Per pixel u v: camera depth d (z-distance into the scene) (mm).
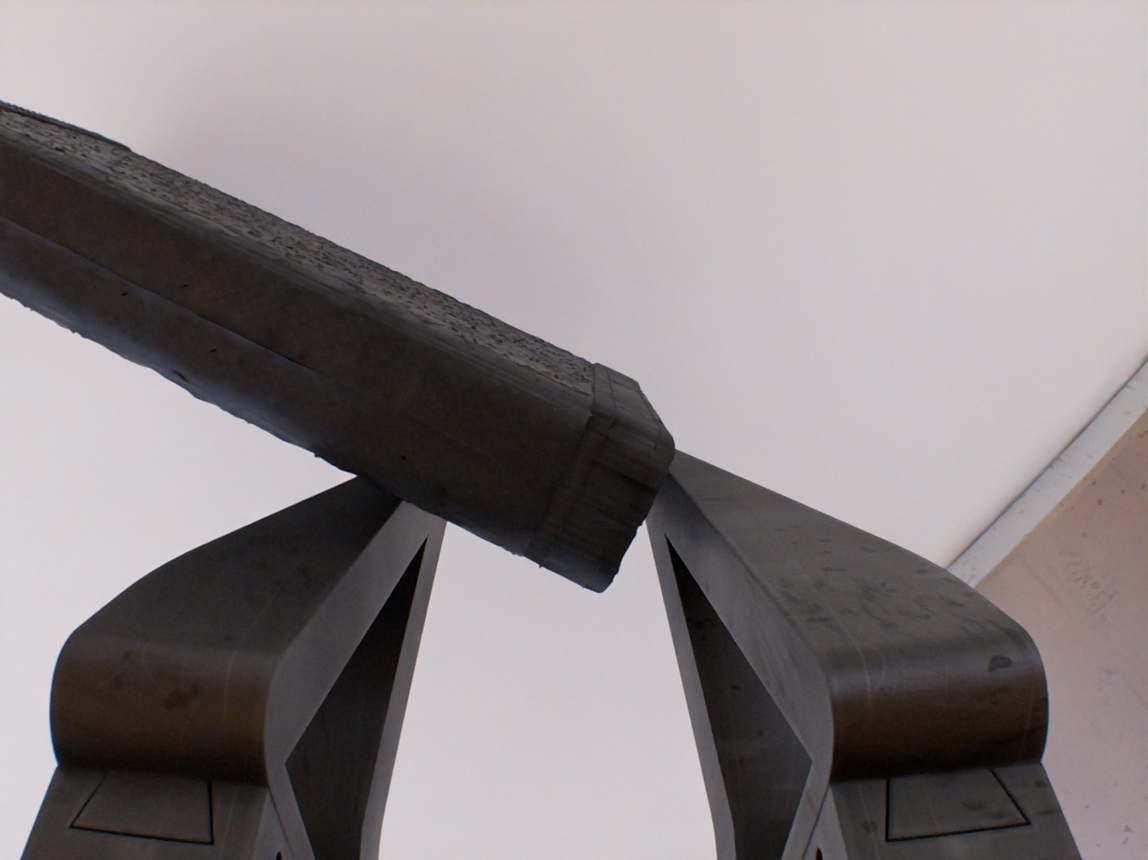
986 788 70
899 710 70
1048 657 223
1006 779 70
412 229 211
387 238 212
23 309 215
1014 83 201
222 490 228
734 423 224
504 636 239
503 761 250
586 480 98
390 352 98
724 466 227
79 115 203
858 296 216
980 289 215
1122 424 211
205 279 98
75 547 233
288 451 226
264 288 98
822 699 72
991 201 209
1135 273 214
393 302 110
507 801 254
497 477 99
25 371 220
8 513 230
